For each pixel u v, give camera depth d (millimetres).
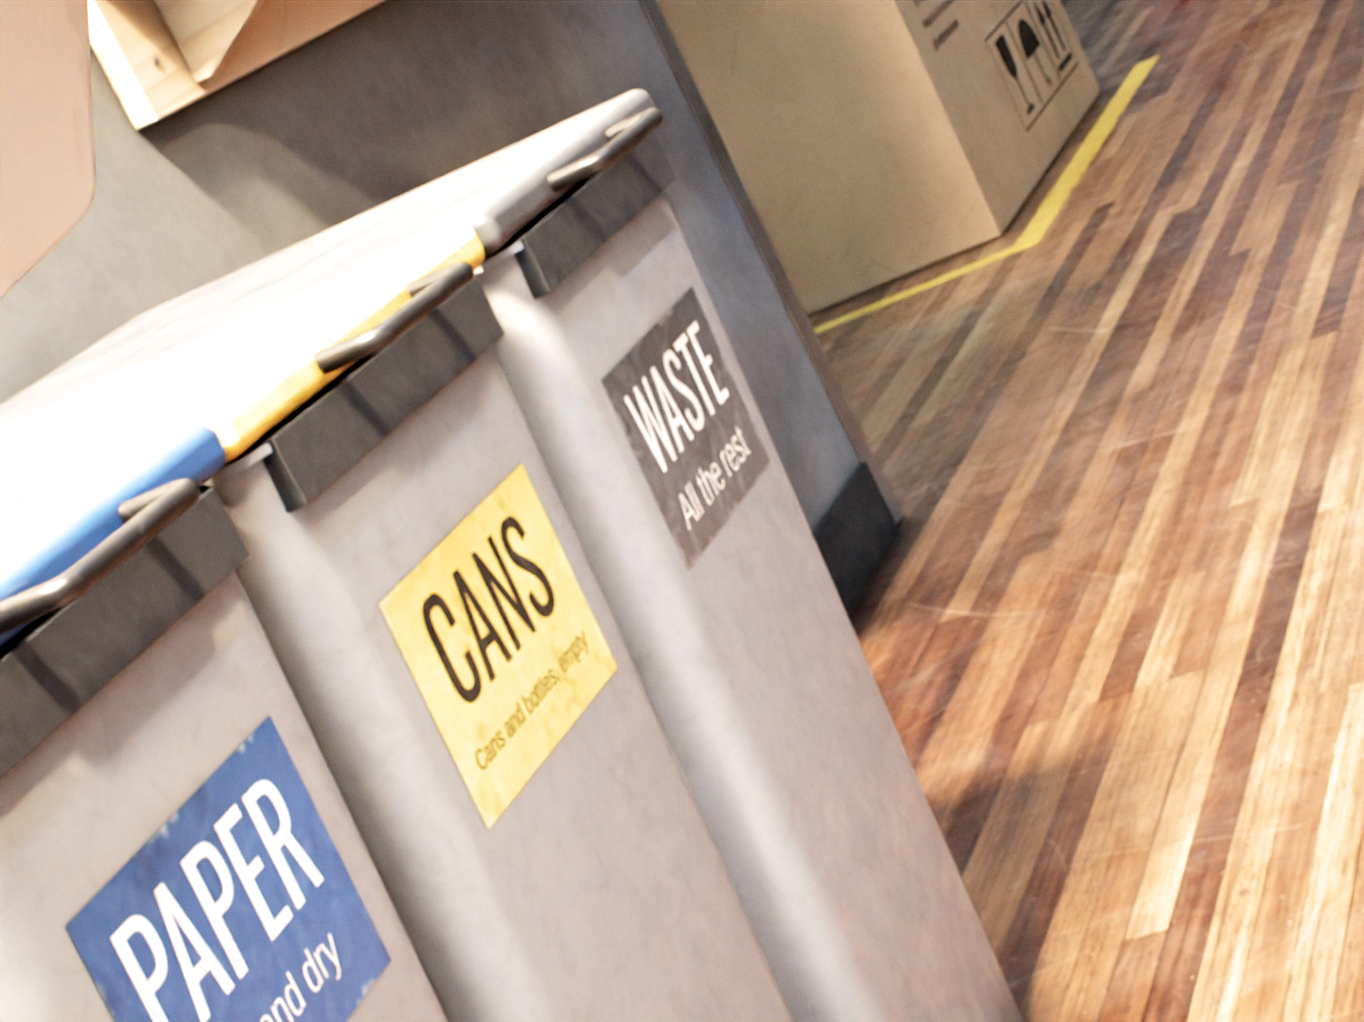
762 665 1573
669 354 1591
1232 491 2576
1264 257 3336
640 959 1346
